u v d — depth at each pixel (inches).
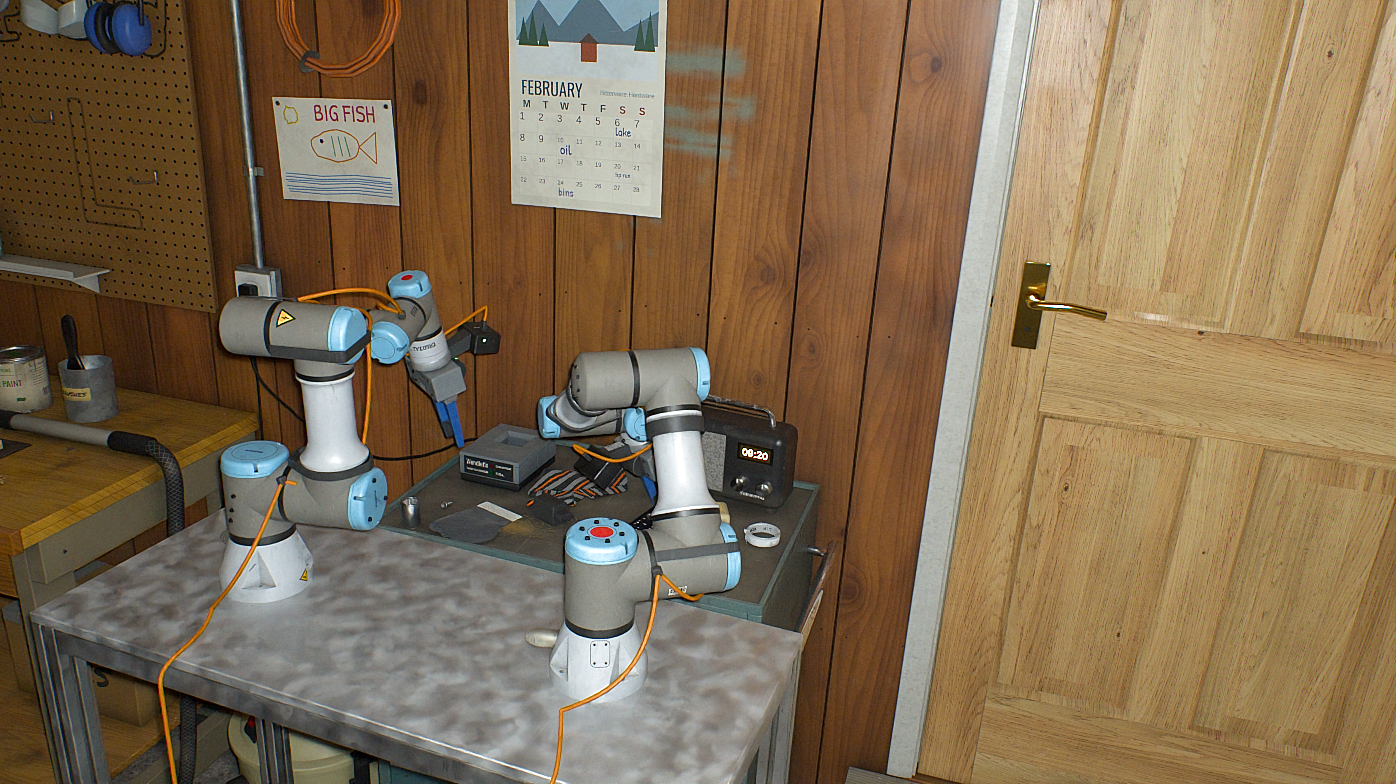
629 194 74.52
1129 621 74.17
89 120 85.42
